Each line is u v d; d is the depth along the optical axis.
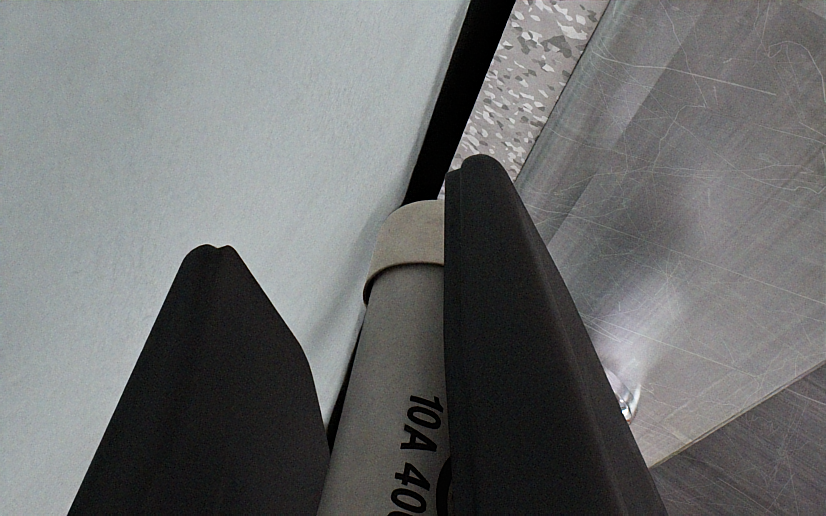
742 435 0.648
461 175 0.066
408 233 0.073
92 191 0.125
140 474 0.059
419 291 0.070
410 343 0.067
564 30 0.287
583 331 0.068
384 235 0.075
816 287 0.305
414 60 0.295
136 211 0.144
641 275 0.353
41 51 0.097
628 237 0.340
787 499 0.634
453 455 0.051
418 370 0.066
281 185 0.219
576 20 0.282
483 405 0.052
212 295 0.069
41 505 0.176
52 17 0.095
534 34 0.296
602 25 0.275
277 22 0.158
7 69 0.093
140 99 0.124
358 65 0.229
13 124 0.099
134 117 0.125
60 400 0.156
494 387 0.053
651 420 0.430
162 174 0.146
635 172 0.312
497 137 0.344
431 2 0.272
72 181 0.118
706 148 0.287
